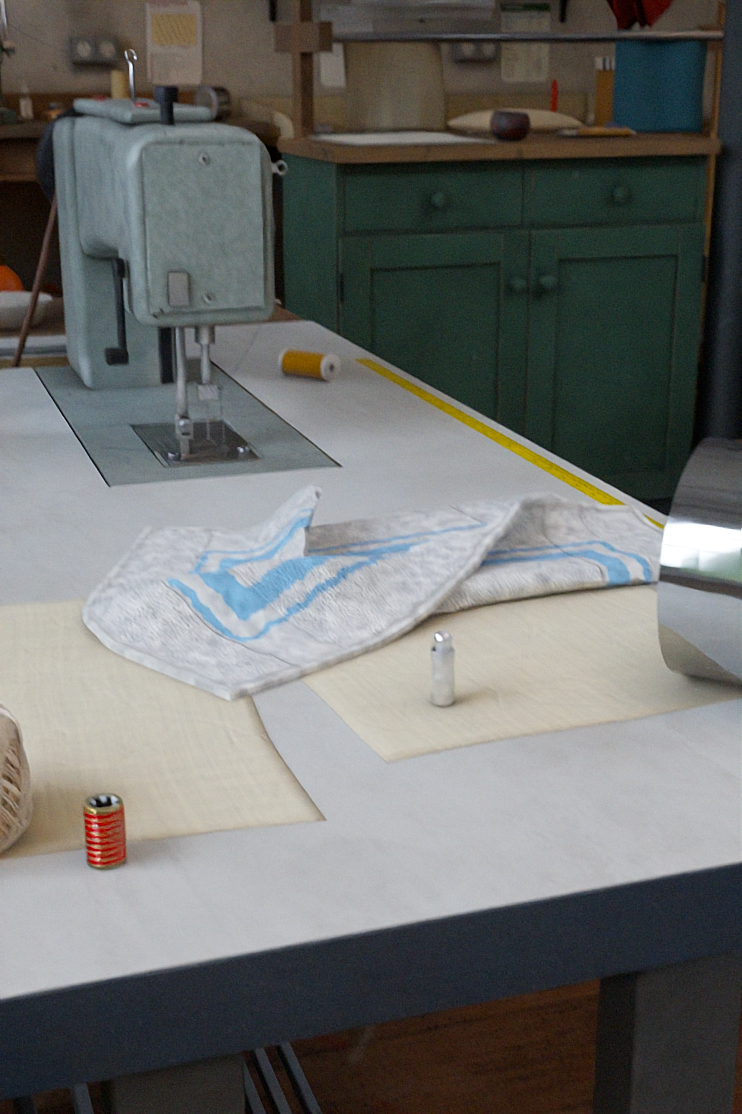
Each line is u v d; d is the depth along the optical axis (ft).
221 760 2.251
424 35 12.032
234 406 4.522
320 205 10.696
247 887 1.912
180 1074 2.062
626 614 2.831
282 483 3.710
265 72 19.056
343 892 1.900
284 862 1.971
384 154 10.268
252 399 4.613
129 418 4.377
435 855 1.987
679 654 2.419
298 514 3.088
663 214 11.177
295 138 11.379
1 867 1.961
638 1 12.911
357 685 2.517
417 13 12.581
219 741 2.314
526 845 2.011
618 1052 2.367
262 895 1.894
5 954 1.771
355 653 2.632
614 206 11.035
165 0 18.415
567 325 11.148
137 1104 2.055
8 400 4.610
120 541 3.272
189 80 18.782
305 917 1.845
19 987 1.708
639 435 11.615
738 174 11.242
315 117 19.340
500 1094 5.487
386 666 2.595
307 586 2.755
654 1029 2.308
